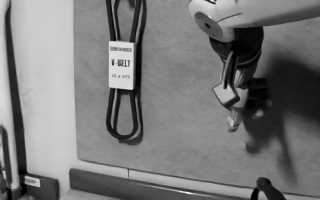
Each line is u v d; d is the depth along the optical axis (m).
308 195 0.732
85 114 0.822
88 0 0.747
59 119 0.863
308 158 0.711
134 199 0.844
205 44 0.707
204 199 0.795
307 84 0.674
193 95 0.742
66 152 0.883
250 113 0.611
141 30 0.734
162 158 0.800
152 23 0.724
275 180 0.743
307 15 0.311
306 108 0.686
